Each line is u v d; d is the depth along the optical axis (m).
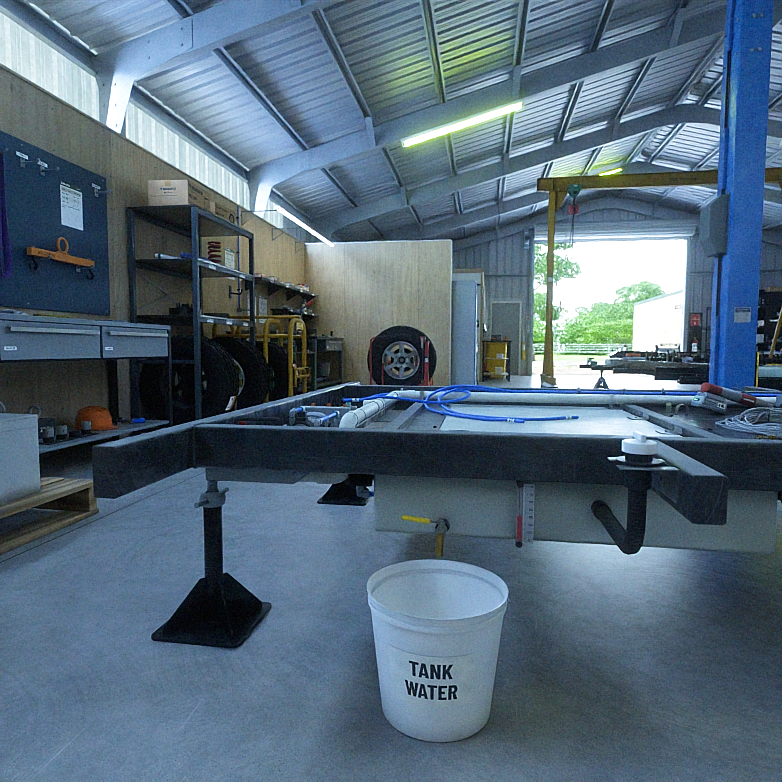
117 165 4.435
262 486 2.992
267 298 7.555
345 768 0.986
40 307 3.668
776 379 4.596
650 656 1.350
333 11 4.821
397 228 12.757
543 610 1.586
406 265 8.818
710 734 1.077
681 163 11.699
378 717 1.123
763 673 1.281
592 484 1.242
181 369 4.799
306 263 9.081
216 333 5.819
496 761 1.005
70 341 3.240
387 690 1.091
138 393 4.644
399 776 0.968
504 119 8.107
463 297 8.799
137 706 1.154
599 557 1.992
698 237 14.539
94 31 4.350
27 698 1.179
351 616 1.546
